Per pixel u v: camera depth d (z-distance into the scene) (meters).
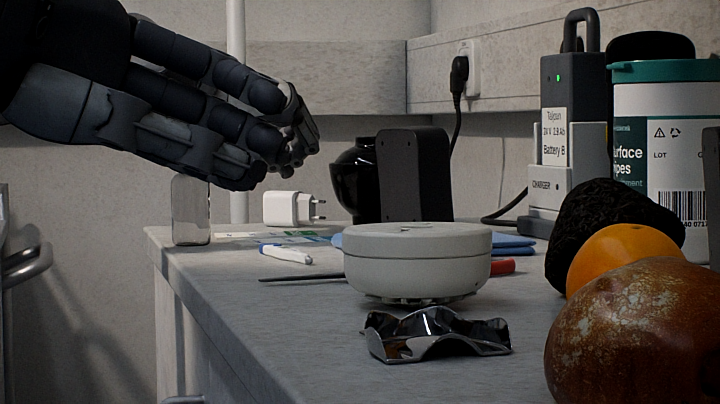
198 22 2.413
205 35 2.417
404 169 1.431
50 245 2.156
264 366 0.717
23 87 0.600
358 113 2.418
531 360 0.708
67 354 2.398
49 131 0.605
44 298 2.385
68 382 2.401
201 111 0.674
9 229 2.275
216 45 2.360
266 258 1.260
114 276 2.408
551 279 0.951
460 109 2.119
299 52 2.391
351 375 0.674
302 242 1.404
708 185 1.035
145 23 0.663
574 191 0.955
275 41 2.381
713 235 1.026
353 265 0.898
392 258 0.875
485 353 0.719
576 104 1.377
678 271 0.575
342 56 2.407
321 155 2.472
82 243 2.393
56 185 2.378
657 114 1.145
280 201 1.625
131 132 0.605
